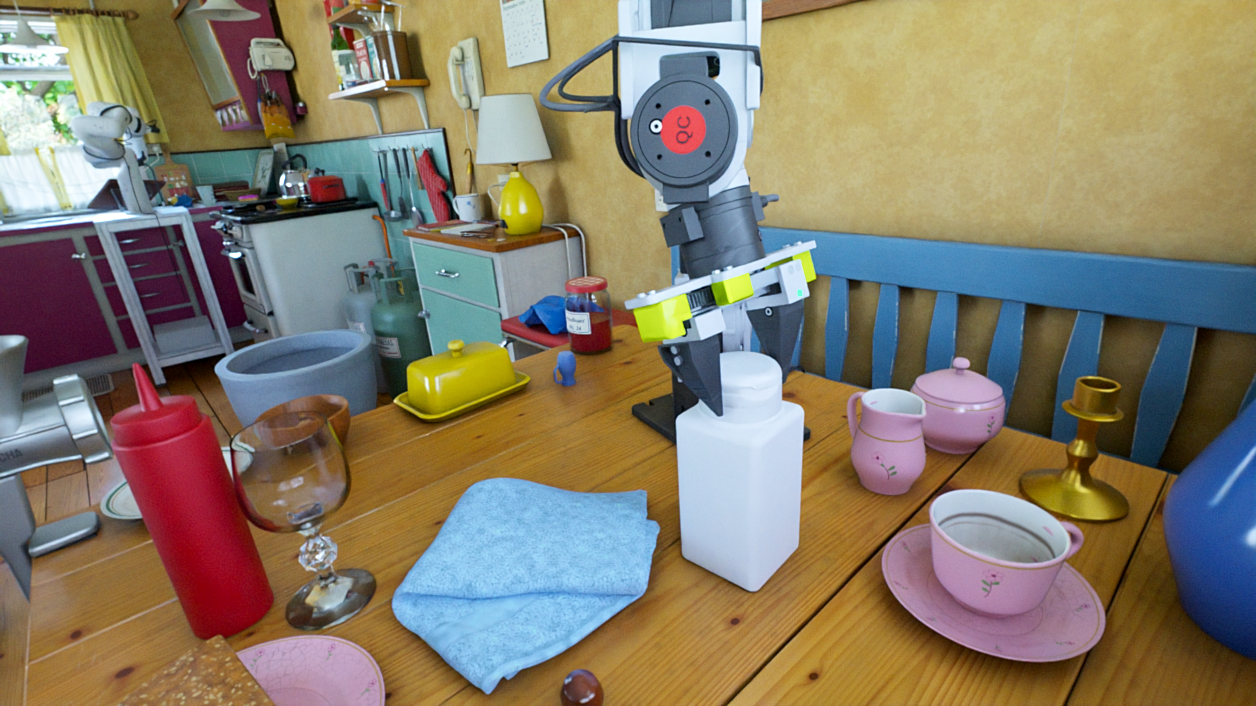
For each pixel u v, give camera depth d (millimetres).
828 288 1253
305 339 2383
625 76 351
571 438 695
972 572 384
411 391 788
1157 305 830
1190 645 383
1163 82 796
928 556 461
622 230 1675
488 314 1781
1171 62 785
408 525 557
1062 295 909
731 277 376
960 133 989
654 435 688
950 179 1020
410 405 795
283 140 3800
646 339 371
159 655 430
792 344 445
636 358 923
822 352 1309
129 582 508
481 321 1829
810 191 1218
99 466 2294
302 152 3562
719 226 381
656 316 355
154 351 3023
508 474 630
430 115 2294
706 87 306
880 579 453
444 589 435
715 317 381
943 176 1027
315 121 3260
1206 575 367
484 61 1927
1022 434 637
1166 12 775
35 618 474
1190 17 760
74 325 3147
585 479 611
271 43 3153
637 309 370
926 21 978
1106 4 814
